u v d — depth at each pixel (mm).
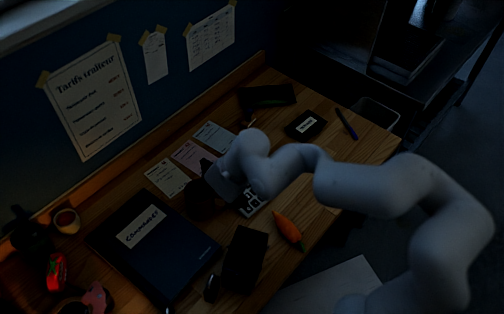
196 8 1189
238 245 1029
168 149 1352
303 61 1922
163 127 1332
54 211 1156
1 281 1080
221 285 1077
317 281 1199
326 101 1497
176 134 1392
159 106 1290
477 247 639
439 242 611
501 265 1988
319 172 755
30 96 932
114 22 999
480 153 2399
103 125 1148
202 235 1138
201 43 1285
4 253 1099
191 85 1359
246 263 1001
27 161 1020
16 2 857
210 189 1177
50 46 906
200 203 1116
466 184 2266
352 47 1493
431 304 645
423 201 736
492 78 2788
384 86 1440
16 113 929
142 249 1111
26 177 1043
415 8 1713
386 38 1546
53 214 1159
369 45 1441
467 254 617
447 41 1582
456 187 697
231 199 1029
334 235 2009
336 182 724
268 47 1612
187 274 1070
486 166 2342
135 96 1185
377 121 2176
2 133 929
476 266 1982
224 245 1146
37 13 844
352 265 1231
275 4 1492
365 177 687
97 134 1148
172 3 1109
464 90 2393
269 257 1126
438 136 2474
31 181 1062
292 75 1750
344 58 1514
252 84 1547
